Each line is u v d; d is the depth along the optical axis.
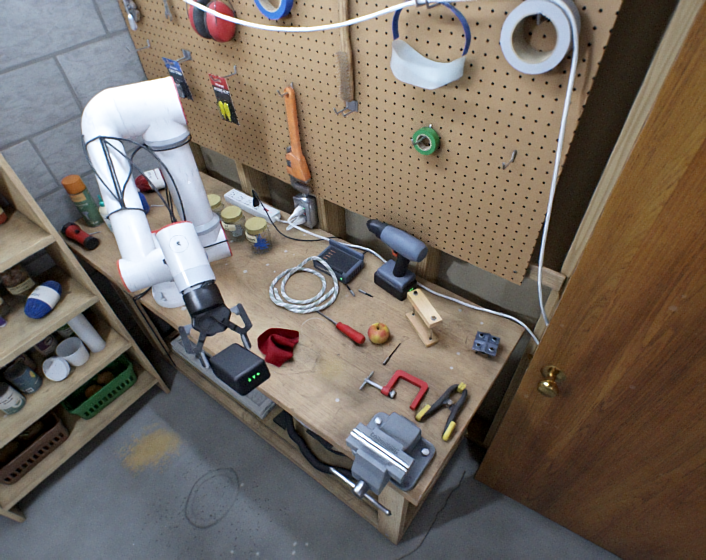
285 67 1.186
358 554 1.674
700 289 0.783
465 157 1.019
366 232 1.657
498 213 1.061
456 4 0.820
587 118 0.937
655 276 0.812
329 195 1.419
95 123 1.012
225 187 1.824
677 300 0.820
